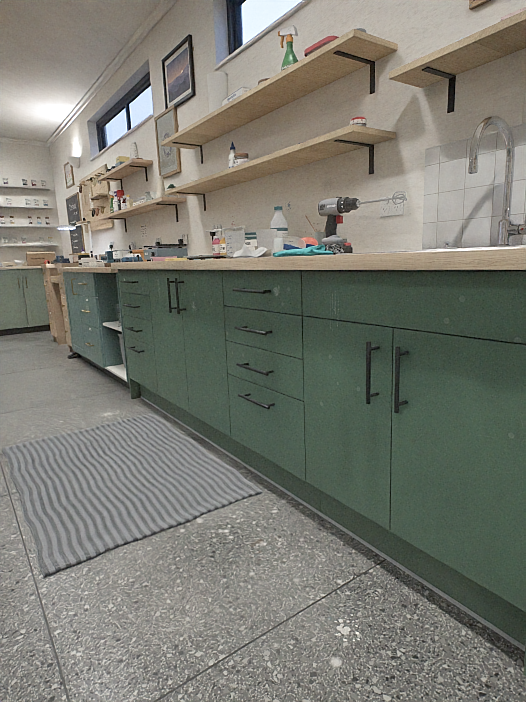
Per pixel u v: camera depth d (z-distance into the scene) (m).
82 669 1.044
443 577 1.208
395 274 1.115
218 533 1.527
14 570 1.389
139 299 2.642
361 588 1.255
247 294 1.679
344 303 1.272
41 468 2.055
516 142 1.383
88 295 3.600
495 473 0.975
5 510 1.729
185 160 3.163
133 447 2.244
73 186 5.707
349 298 1.254
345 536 1.486
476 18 1.438
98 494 1.804
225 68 2.605
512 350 0.907
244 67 2.457
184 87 3.004
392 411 1.185
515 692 0.955
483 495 1.005
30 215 6.432
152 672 1.028
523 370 0.895
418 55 1.615
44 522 1.624
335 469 1.407
